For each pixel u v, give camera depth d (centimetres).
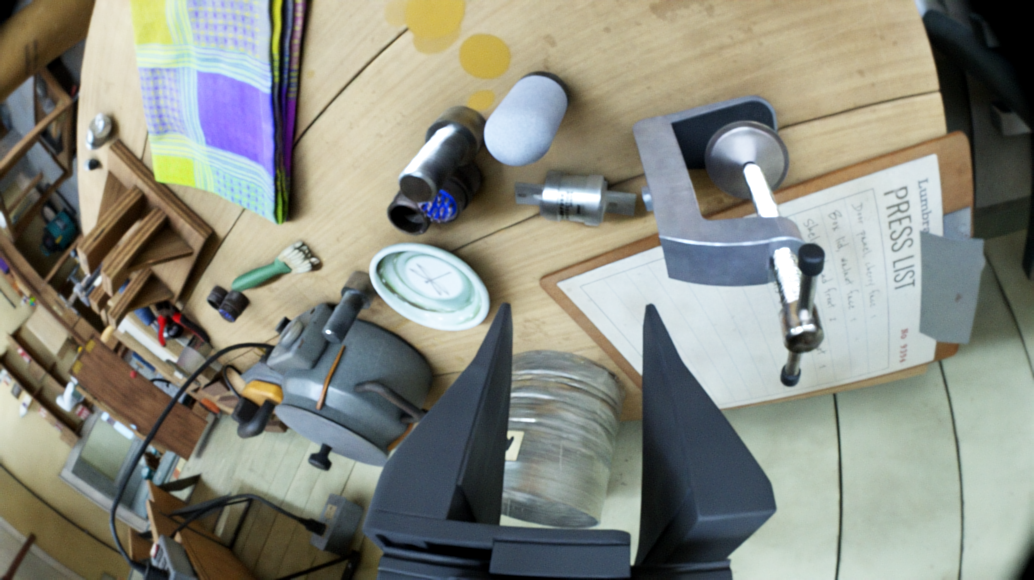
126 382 149.5
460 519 9.8
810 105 14.4
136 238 31.4
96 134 25.2
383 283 33.5
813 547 25.9
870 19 9.1
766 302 25.0
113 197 31.0
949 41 7.7
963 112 12.9
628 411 43.4
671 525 9.9
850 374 27.3
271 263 38.0
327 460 40.5
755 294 24.8
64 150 145.4
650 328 12.8
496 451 13.1
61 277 263.4
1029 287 16.5
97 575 222.7
